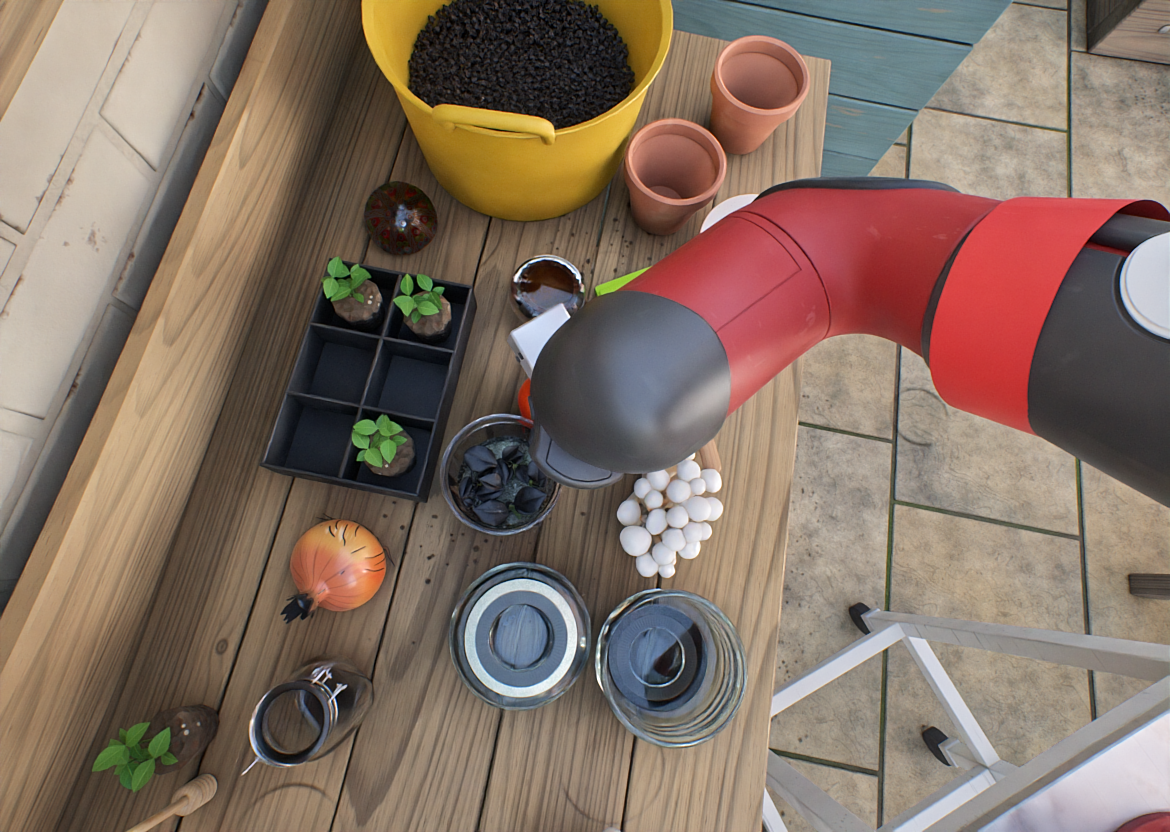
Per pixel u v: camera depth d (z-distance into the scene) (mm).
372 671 521
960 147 1779
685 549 482
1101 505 1512
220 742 496
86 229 460
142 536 492
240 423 566
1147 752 621
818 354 1578
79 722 469
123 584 482
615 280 617
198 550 534
